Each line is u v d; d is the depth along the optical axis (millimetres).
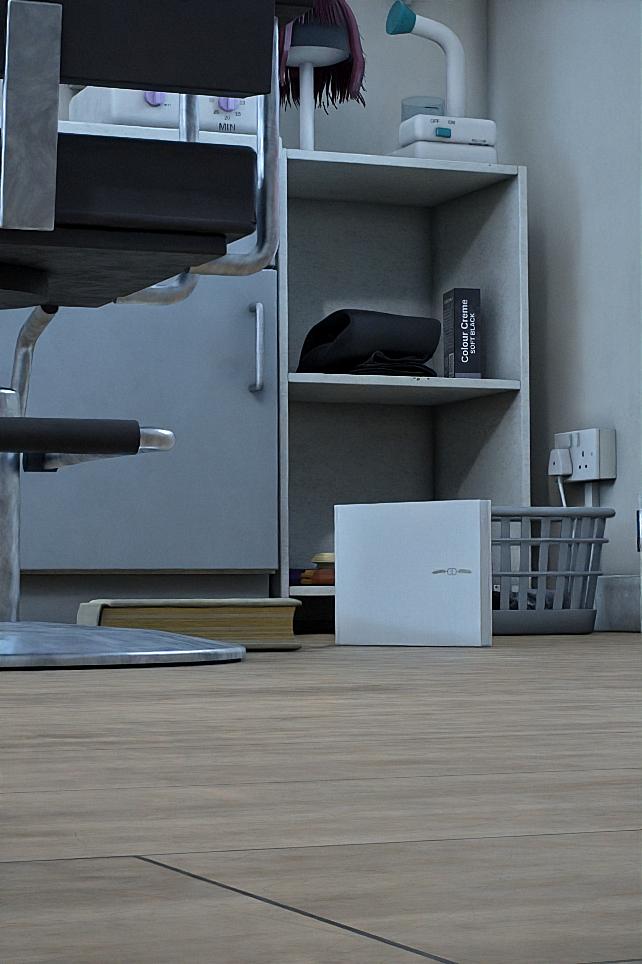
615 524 3849
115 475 3544
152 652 2052
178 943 417
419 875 515
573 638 3285
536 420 4119
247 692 1505
